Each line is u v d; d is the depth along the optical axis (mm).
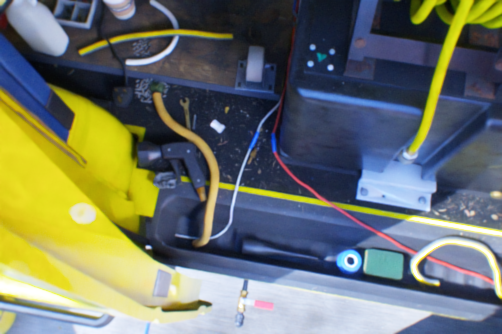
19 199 292
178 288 907
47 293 478
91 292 356
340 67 897
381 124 947
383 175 1236
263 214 1286
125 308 455
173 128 1289
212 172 1259
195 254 1296
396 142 1022
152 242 1271
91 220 413
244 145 1299
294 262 1361
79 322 682
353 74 890
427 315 1725
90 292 354
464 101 891
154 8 1390
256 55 1227
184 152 1261
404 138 994
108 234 463
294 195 1270
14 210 288
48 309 689
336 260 1362
